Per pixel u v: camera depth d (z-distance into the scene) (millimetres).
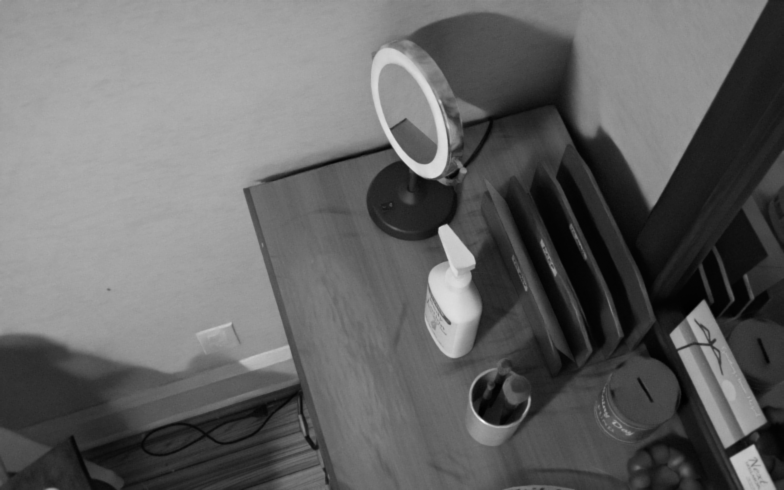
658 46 1080
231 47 1093
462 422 1170
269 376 2072
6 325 1504
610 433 1149
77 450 1425
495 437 1115
